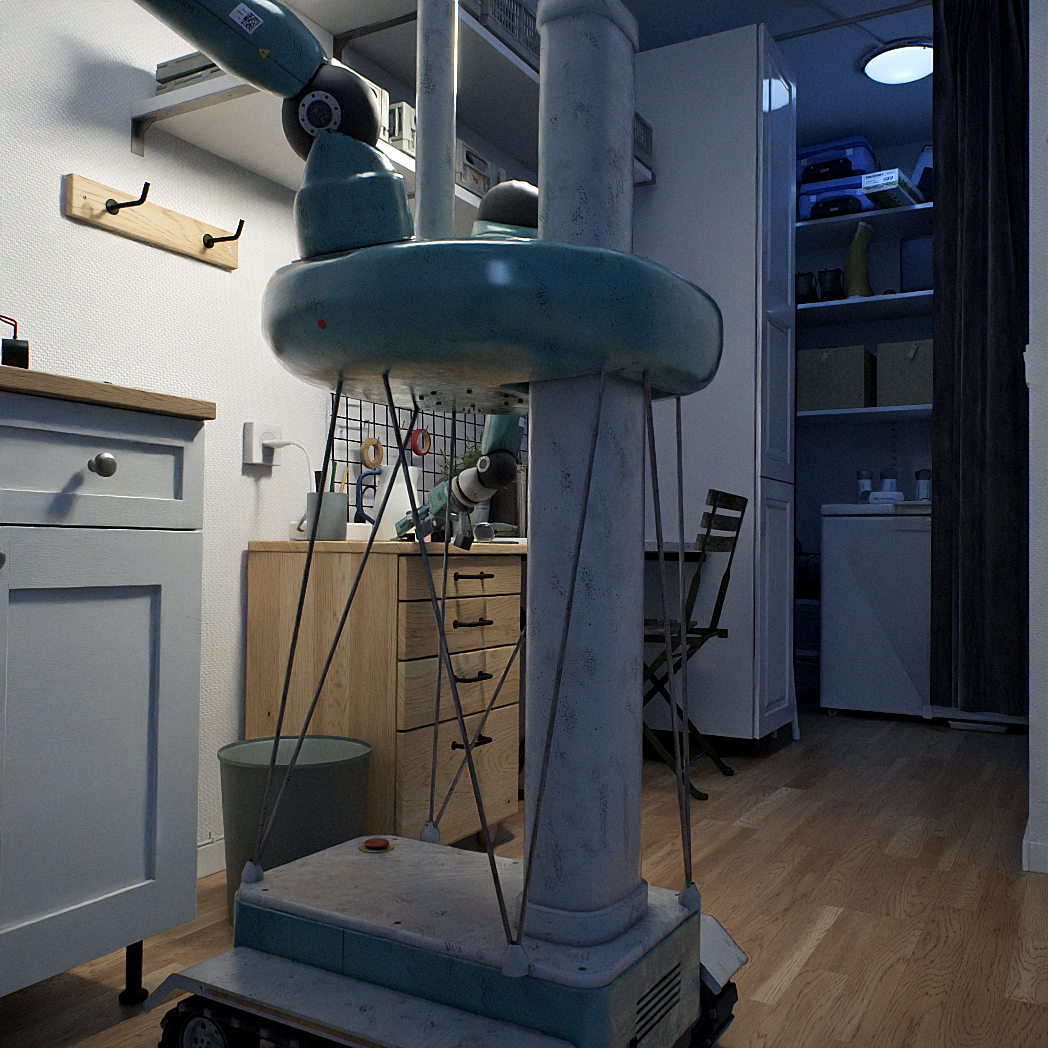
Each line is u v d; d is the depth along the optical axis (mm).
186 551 1421
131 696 1349
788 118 3354
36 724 1228
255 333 2090
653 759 3083
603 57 1127
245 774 1647
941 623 3165
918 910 1817
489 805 2114
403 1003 1075
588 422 1091
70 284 1712
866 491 4112
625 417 1132
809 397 4363
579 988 997
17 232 1628
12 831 1200
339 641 1930
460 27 2263
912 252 4170
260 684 2027
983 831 2340
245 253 2066
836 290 4379
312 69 1073
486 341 996
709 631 2930
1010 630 3012
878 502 4063
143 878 1366
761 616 3071
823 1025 1370
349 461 2316
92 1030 1332
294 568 1990
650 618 3228
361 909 1174
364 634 1901
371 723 1887
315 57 1079
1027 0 3104
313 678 1959
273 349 1140
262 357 2108
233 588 2036
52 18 1683
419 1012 1054
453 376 1097
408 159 2052
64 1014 1377
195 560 1435
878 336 4598
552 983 1009
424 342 1005
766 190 3124
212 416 1437
